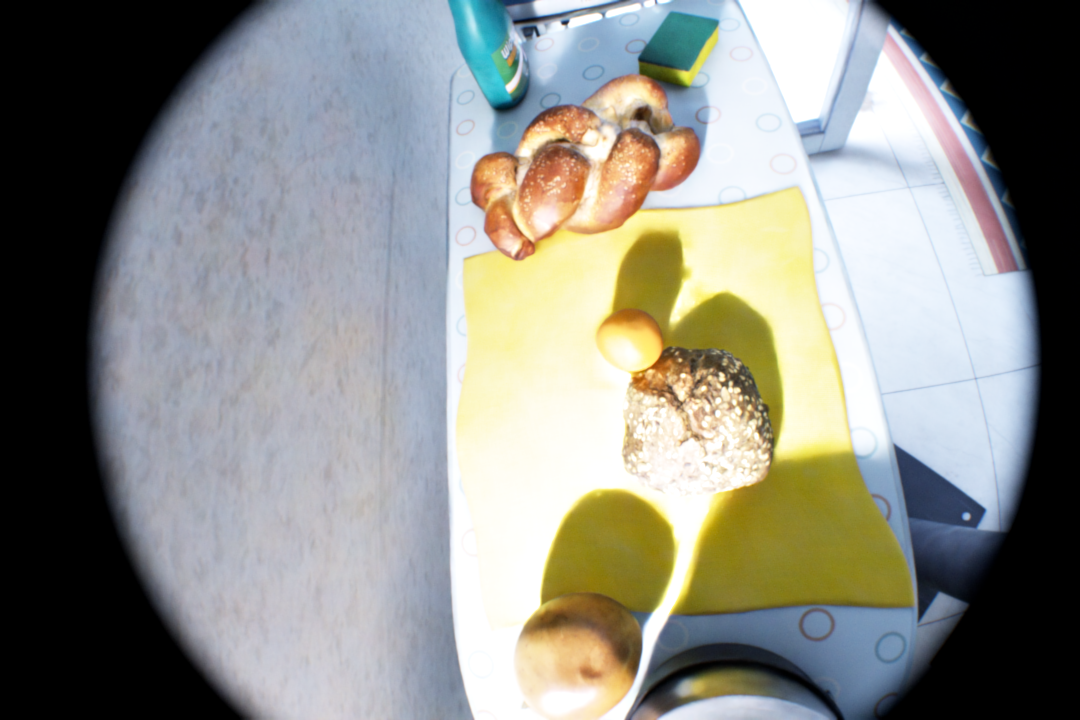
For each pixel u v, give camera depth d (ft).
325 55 1.085
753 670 0.762
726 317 1.108
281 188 0.909
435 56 1.828
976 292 3.298
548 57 1.524
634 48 1.424
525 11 1.597
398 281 1.340
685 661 0.868
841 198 3.849
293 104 0.959
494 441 1.202
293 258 0.928
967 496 2.939
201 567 0.613
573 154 1.107
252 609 0.687
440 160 1.757
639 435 1.011
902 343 3.406
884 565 0.867
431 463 1.368
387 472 1.149
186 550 0.594
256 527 0.737
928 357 3.316
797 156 1.162
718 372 0.961
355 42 1.231
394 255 1.337
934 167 3.647
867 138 3.910
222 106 0.751
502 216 1.161
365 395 1.112
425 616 1.189
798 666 0.867
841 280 1.049
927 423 3.203
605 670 0.787
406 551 1.166
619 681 0.783
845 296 1.037
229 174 0.772
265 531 0.754
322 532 0.892
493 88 1.398
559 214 1.126
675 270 1.178
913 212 3.621
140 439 0.556
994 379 3.098
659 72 1.326
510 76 1.375
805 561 0.920
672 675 0.826
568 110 1.121
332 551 0.908
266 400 0.811
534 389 1.208
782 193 1.144
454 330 1.332
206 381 0.688
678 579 0.986
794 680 0.748
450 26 2.051
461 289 1.363
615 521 1.058
